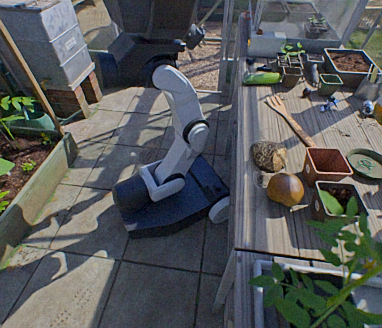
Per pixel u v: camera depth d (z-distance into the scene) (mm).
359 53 1096
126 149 1869
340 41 1170
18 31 1584
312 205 583
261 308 421
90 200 1542
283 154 690
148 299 1152
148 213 1285
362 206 512
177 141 1203
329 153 639
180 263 1269
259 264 473
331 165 647
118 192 1162
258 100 931
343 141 768
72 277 1220
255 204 604
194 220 1357
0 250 1232
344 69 989
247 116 859
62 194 1573
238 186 644
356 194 534
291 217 579
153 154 1832
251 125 824
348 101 927
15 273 1237
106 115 2174
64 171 1678
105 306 1137
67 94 1950
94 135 1982
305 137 759
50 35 1595
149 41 726
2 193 1286
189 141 1078
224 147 1884
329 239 313
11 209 1268
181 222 1288
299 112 877
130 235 1259
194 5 661
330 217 504
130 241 1350
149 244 1339
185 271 1243
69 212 1480
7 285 1199
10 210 1262
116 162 1773
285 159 686
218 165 1752
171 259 1283
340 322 227
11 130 1748
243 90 982
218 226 1419
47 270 1244
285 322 354
